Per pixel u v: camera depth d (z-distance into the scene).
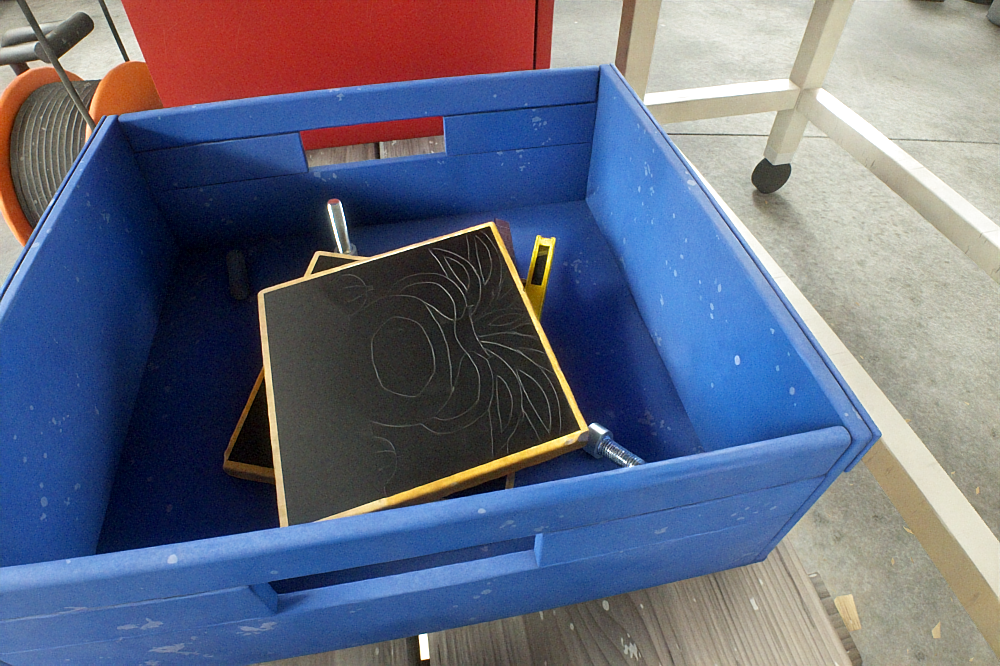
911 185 0.732
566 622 0.262
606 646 0.255
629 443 0.311
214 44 0.456
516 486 0.294
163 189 0.383
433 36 0.487
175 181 0.381
